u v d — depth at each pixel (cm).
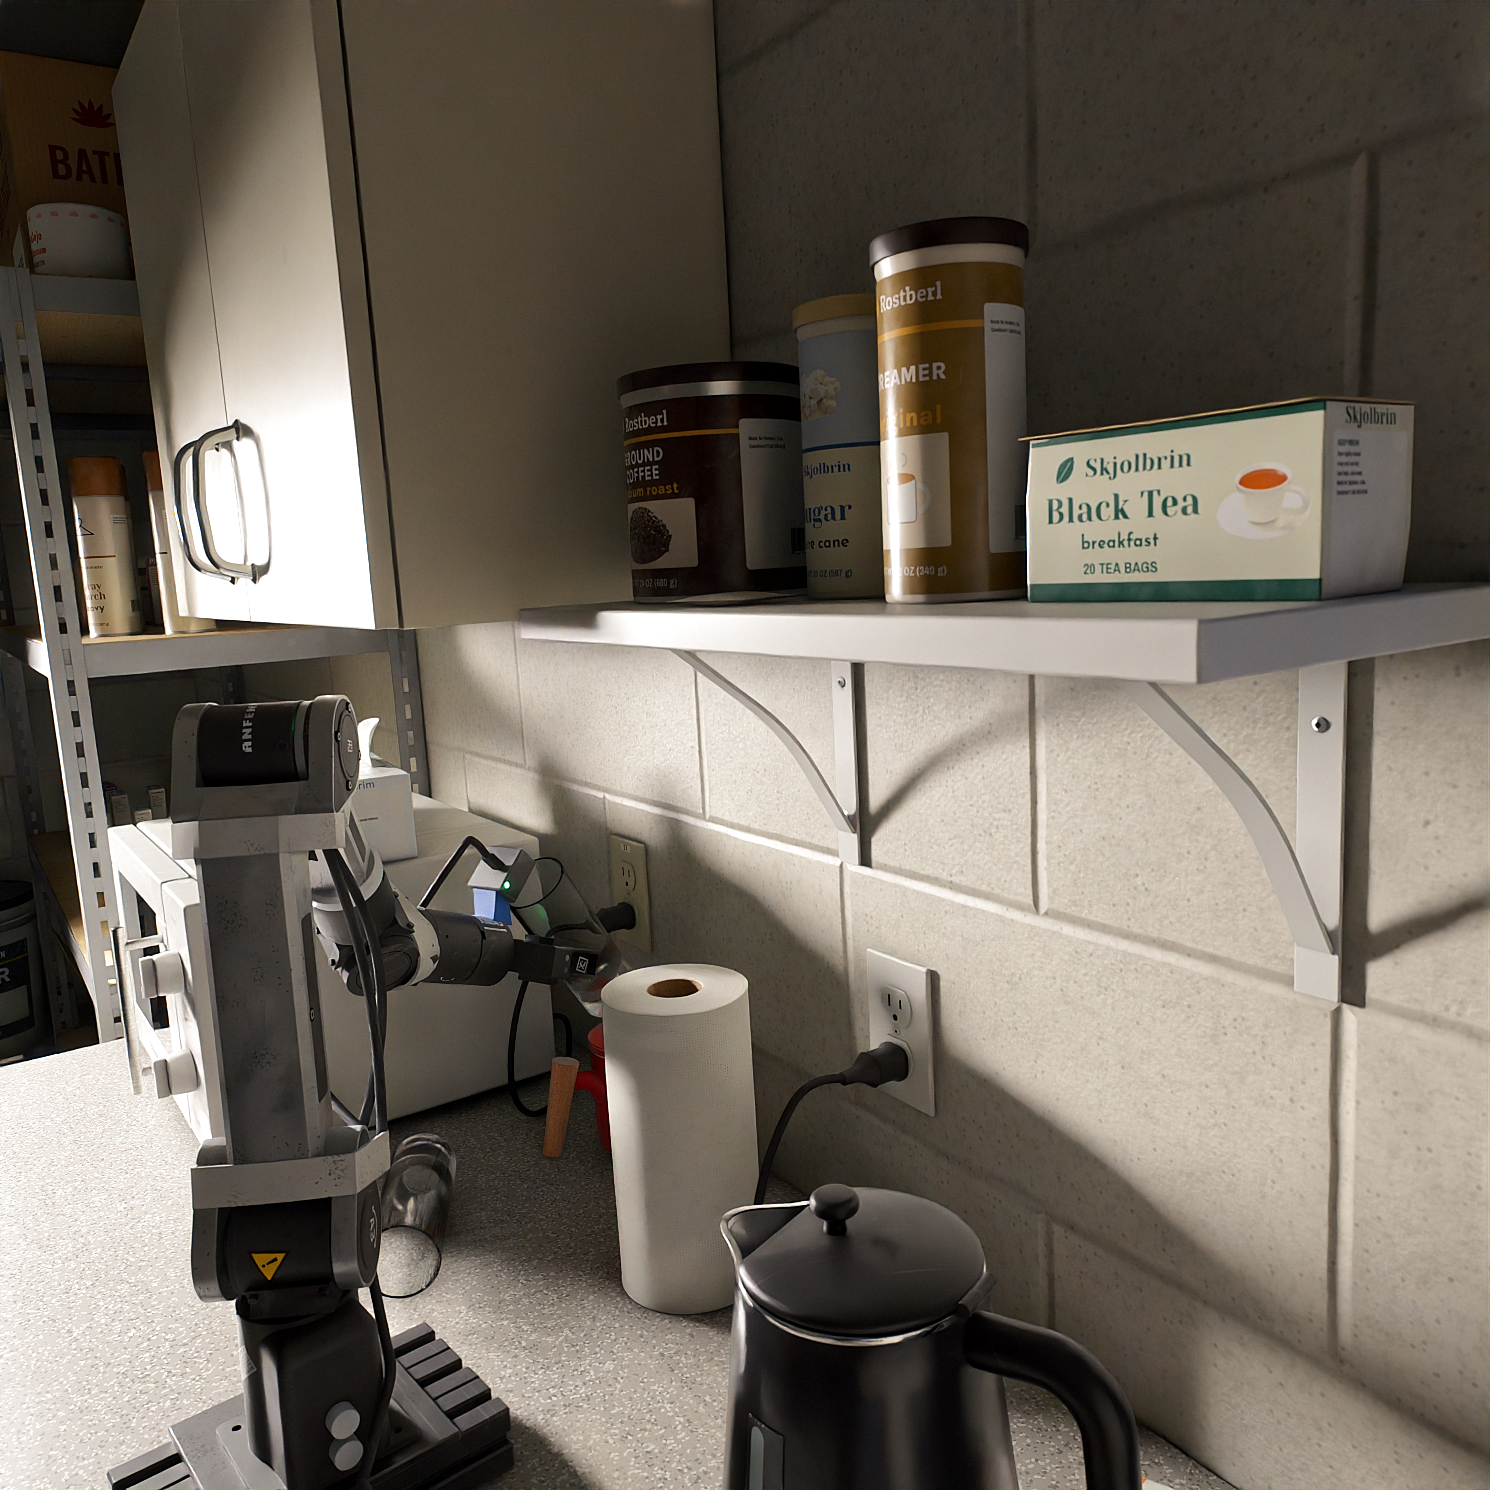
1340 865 60.8
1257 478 47.7
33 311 143.7
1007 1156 84.6
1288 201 59.3
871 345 69.1
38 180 161.8
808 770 91.3
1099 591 54.2
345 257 82.0
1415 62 53.8
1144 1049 73.3
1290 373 60.3
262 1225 69.4
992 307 58.6
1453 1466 60.8
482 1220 104.8
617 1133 90.7
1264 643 42.5
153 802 234.8
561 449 91.7
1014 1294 85.9
